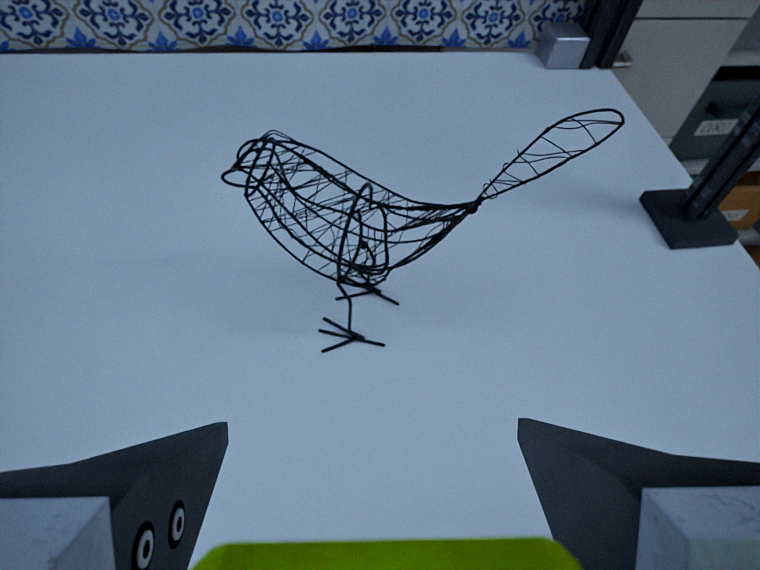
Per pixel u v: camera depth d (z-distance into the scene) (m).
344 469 0.305
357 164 0.466
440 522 0.292
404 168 0.469
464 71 0.574
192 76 0.523
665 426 0.340
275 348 0.348
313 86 0.531
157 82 0.512
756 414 0.352
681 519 0.069
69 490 0.080
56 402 0.313
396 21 0.573
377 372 0.345
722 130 1.101
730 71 1.160
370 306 0.376
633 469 0.087
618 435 0.333
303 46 0.566
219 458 0.128
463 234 0.427
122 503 0.077
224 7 0.532
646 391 0.354
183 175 0.438
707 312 0.401
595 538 0.091
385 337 0.361
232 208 0.420
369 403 0.331
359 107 0.517
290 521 0.286
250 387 0.330
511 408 0.338
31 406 0.310
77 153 0.442
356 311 0.372
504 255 0.417
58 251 0.379
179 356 0.338
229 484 0.294
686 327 0.390
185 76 0.522
